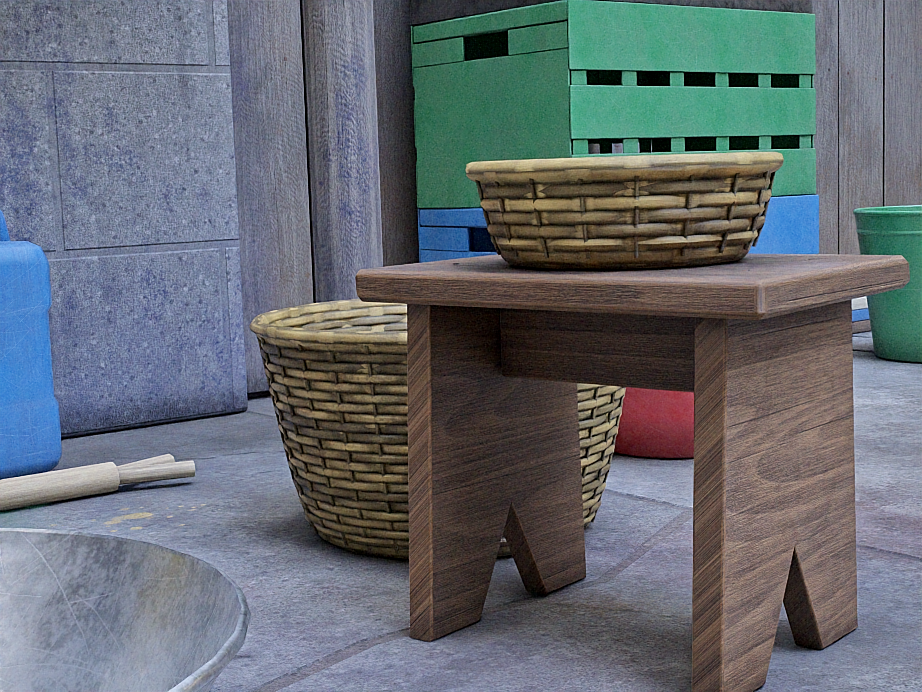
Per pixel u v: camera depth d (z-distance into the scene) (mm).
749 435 861
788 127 2141
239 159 2072
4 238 1640
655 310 842
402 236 2261
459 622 1021
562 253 903
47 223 1808
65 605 794
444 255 2121
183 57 1907
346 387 1167
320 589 1142
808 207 2165
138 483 1564
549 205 892
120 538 794
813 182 2186
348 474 1197
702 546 854
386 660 967
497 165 910
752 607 876
